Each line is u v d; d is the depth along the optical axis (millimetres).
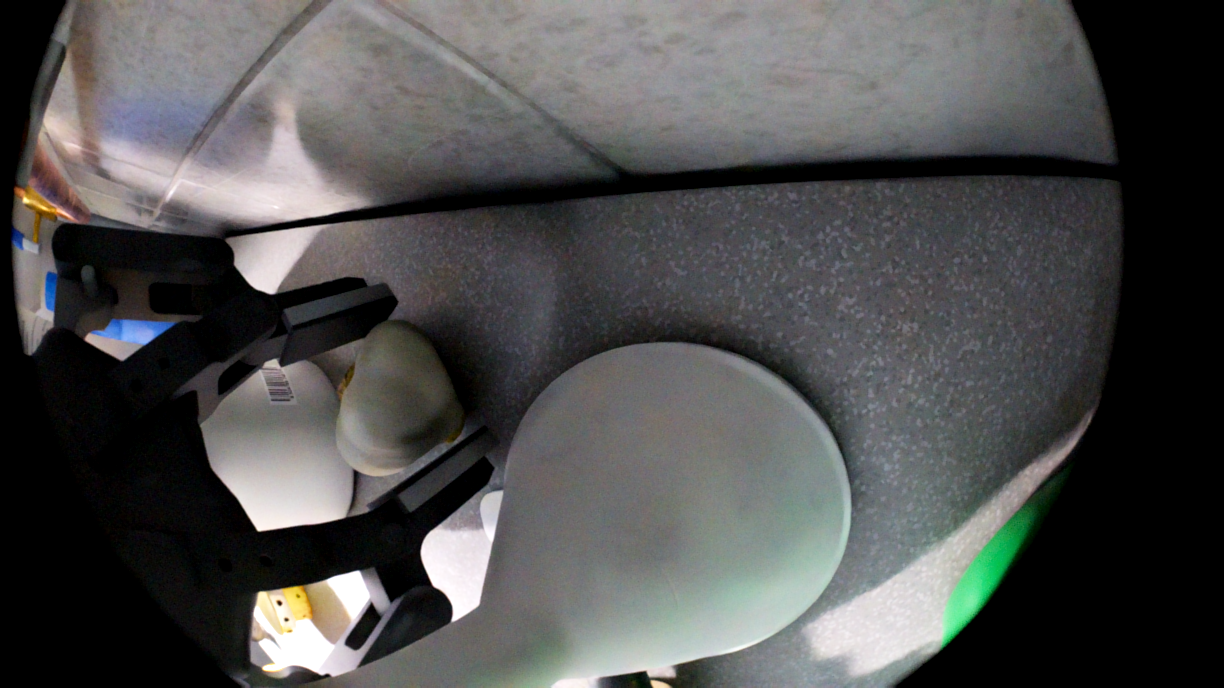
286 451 129
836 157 93
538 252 124
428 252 150
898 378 69
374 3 56
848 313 78
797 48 56
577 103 84
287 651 203
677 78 71
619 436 70
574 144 108
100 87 59
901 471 63
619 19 57
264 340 84
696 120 86
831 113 73
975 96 52
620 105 84
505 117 93
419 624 57
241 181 159
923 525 55
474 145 111
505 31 62
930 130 69
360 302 109
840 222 83
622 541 51
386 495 82
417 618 58
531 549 52
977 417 55
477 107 89
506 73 74
